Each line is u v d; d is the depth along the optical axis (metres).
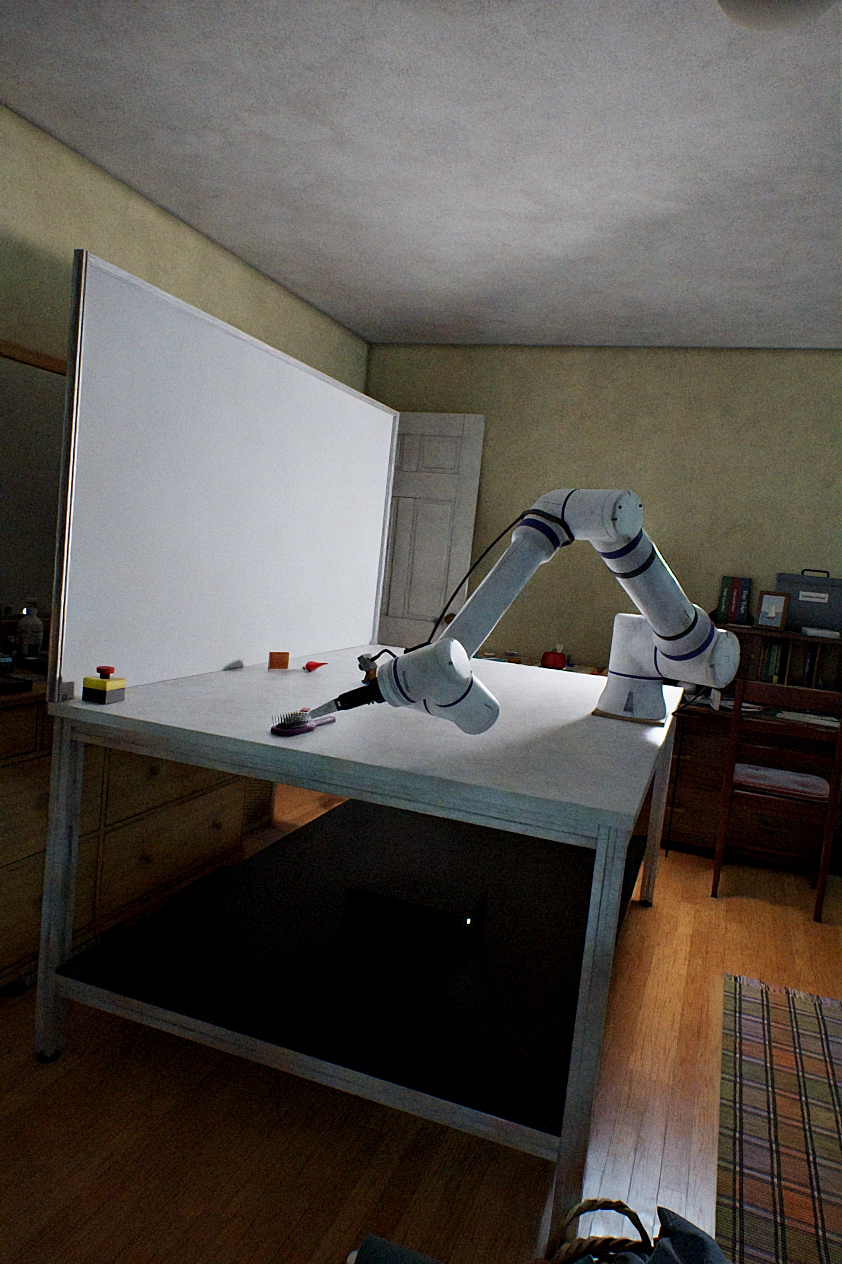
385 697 1.727
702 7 1.751
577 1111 1.587
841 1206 1.792
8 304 2.589
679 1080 2.195
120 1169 1.703
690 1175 1.850
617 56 1.947
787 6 1.477
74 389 1.864
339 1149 1.821
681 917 3.247
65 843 1.959
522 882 2.802
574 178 2.582
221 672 2.569
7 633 2.642
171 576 2.306
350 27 1.940
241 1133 1.840
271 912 2.390
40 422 2.669
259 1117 1.896
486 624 1.929
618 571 2.069
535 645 4.704
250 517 2.646
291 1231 1.593
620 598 4.530
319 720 1.962
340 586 3.331
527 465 4.670
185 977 2.000
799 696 3.298
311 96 2.259
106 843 2.536
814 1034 2.474
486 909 2.558
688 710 3.649
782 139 2.236
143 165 2.804
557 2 1.781
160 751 1.848
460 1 1.810
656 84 2.043
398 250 3.361
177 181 2.906
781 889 3.656
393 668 1.716
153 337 2.115
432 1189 1.734
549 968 2.226
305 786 1.733
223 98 2.317
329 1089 2.017
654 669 2.414
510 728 2.163
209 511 2.435
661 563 2.092
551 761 1.847
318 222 3.151
